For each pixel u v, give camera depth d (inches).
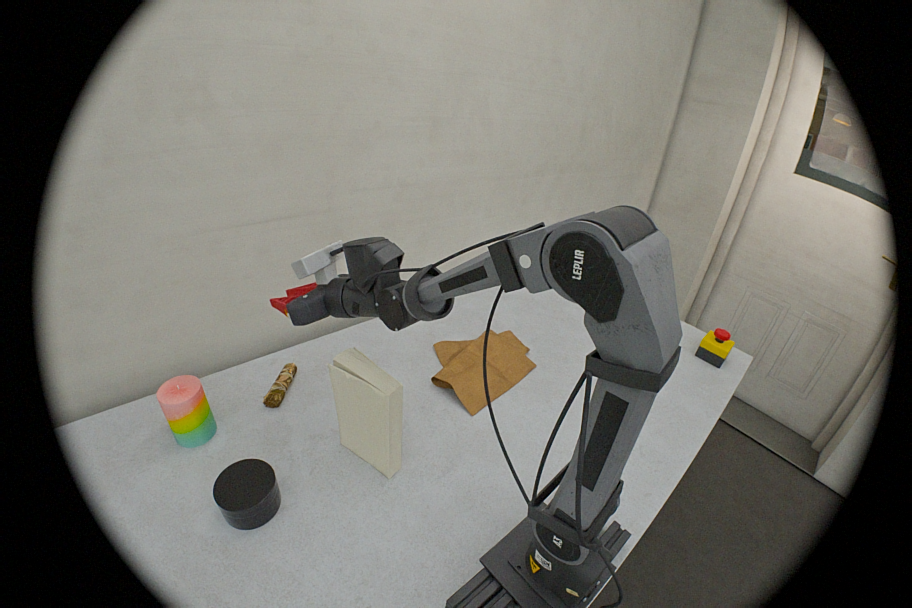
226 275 27.46
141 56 18.17
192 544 17.02
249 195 26.17
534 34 36.39
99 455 19.92
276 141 25.78
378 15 26.22
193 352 28.07
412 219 36.83
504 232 47.10
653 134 62.08
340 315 21.10
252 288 29.28
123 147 19.71
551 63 39.69
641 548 48.95
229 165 24.41
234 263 27.50
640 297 9.27
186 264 25.18
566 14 37.85
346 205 31.62
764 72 52.21
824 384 63.42
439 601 16.69
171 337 26.44
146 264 23.36
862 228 53.38
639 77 51.99
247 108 23.57
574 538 13.09
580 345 36.49
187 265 25.25
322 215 30.60
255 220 27.22
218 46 20.78
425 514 20.59
